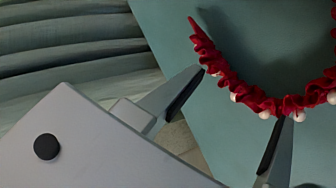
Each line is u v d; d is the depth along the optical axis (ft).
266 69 0.583
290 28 0.501
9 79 0.987
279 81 0.559
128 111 0.253
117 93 1.197
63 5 1.309
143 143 0.165
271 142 0.278
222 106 0.734
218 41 0.692
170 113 0.283
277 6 0.513
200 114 0.822
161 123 0.292
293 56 0.512
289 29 0.504
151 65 1.445
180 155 2.496
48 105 0.173
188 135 4.170
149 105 0.271
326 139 0.473
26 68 1.127
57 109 0.172
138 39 1.441
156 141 5.072
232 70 0.675
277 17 0.521
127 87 1.228
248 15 0.588
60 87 0.186
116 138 0.165
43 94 0.986
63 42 1.296
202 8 0.710
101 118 0.173
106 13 1.530
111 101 1.184
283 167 0.241
